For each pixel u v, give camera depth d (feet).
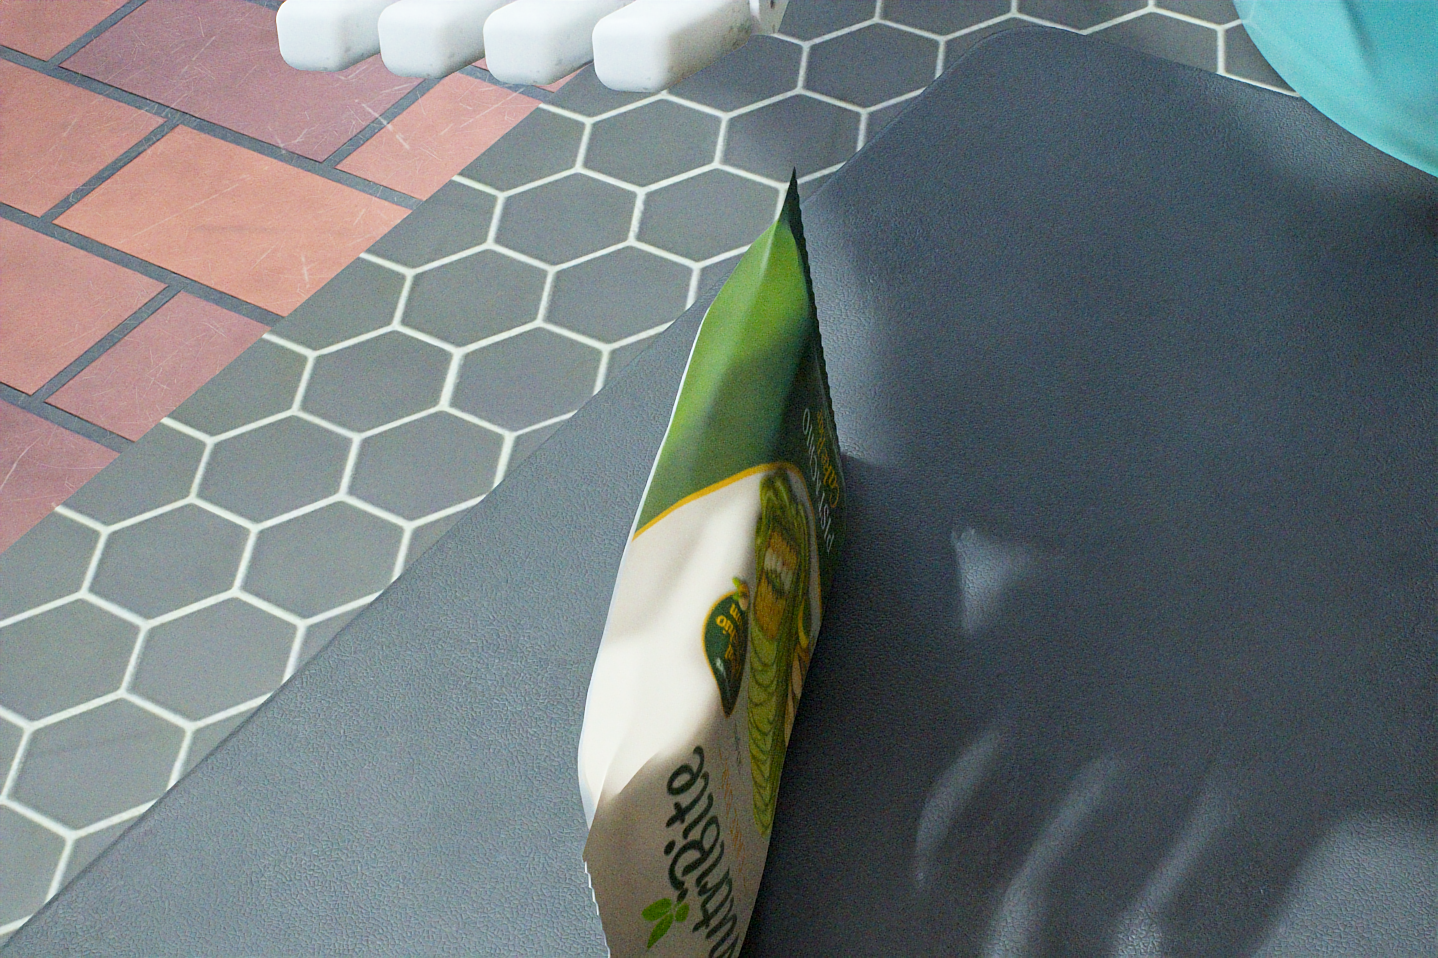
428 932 2.057
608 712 1.843
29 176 6.947
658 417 2.409
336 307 2.580
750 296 2.109
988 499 2.295
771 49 2.776
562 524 2.333
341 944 2.059
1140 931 1.984
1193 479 2.284
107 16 7.393
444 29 1.717
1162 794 2.065
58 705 2.275
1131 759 2.091
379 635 2.270
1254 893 1.995
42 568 2.388
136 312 6.534
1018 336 2.426
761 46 2.781
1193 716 2.113
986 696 2.150
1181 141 2.583
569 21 1.699
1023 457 2.324
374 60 7.116
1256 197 2.516
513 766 2.157
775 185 2.628
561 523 2.334
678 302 2.529
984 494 2.300
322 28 1.749
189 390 6.321
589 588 2.278
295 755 2.191
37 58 7.297
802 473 2.092
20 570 2.389
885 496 2.311
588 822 1.838
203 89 7.116
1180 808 2.055
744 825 1.941
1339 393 2.332
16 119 7.121
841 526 2.207
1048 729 2.121
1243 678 2.133
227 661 2.287
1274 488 2.266
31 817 2.196
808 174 2.634
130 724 2.252
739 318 2.095
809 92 2.721
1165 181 2.546
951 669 2.173
